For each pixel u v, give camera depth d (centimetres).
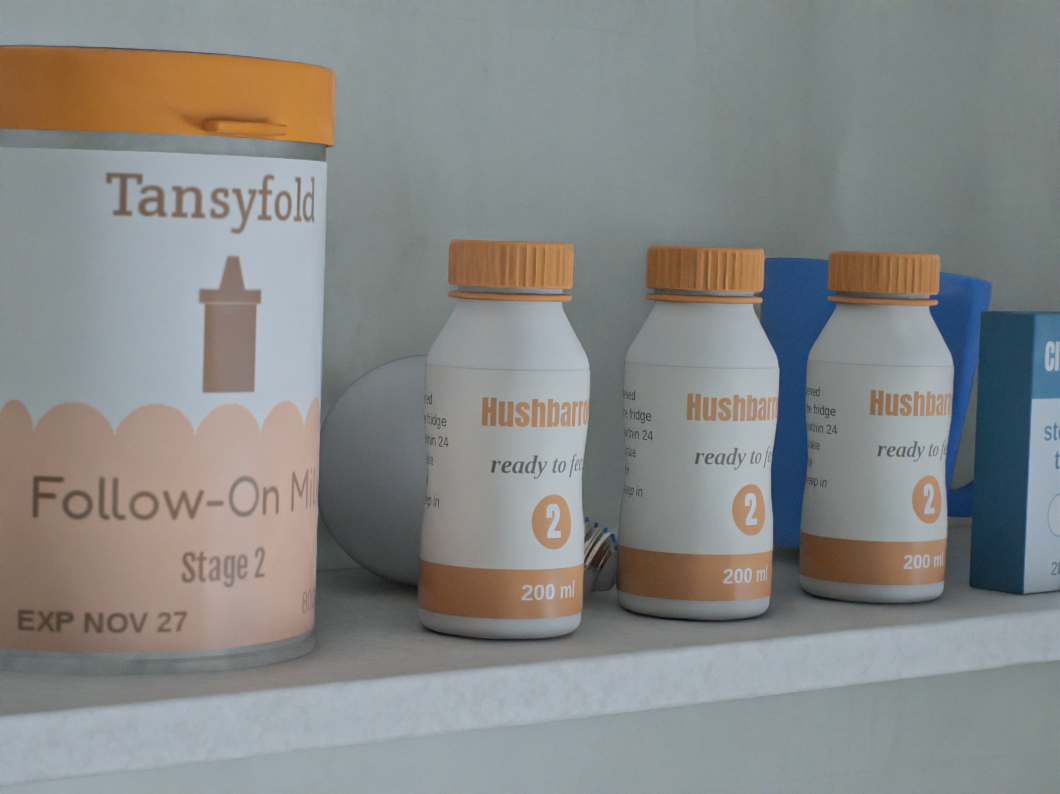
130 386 72.1
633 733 106.7
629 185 104.7
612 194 104.1
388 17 96.7
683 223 106.6
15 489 72.2
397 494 88.4
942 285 100.4
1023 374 95.0
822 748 113.8
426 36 97.8
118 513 72.2
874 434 91.0
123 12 89.7
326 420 91.1
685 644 81.2
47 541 72.1
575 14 102.3
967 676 119.5
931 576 91.9
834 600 92.3
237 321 73.4
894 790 116.9
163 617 72.8
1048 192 120.9
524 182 101.3
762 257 87.0
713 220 107.7
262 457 74.4
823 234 111.8
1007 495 95.6
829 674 84.7
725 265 85.8
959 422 102.5
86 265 71.7
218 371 73.1
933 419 91.5
